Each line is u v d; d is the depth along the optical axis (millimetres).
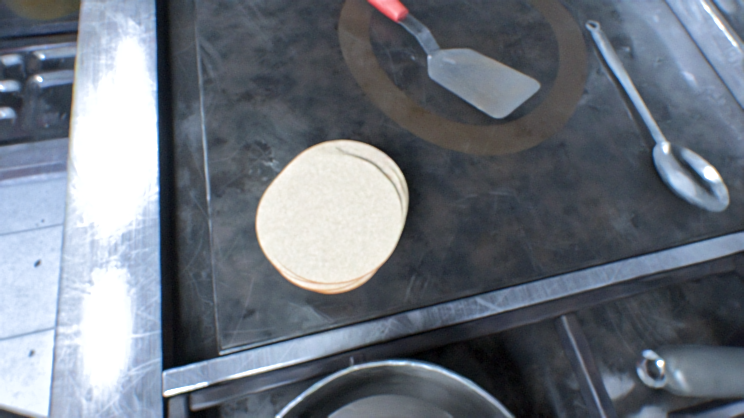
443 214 394
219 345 327
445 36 495
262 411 339
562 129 452
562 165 432
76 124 396
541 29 517
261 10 484
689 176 436
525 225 397
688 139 463
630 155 446
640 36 529
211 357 342
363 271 256
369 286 357
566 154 438
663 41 529
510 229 394
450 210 396
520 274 376
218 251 358
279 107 428
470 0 527
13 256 1173
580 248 393
